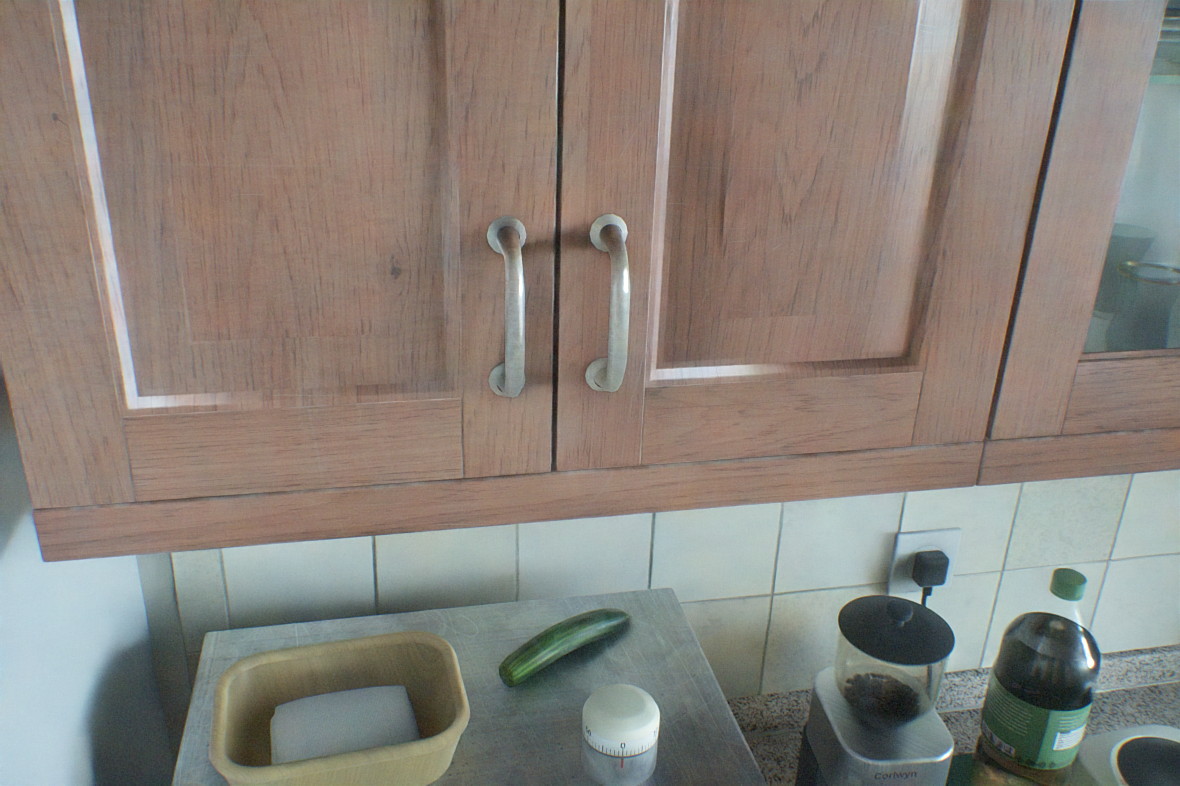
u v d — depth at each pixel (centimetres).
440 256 62.5
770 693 125.5
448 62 57.4
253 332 61.3
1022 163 67.3
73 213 56.4
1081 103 66.4
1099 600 130.7
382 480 67.0
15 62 52.9
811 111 63.0
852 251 67.5
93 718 82.9
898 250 68.5
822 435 72.8
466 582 109.6
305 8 54.8
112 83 54.7
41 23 52.4
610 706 80.7
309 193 58.7
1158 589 132.1
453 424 66.4
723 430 70.9
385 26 56.2
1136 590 131.4
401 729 81.7
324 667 87.0
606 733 79.0
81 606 81.3
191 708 87.9
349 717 82.6
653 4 58.3
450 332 64.2
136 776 95.1
